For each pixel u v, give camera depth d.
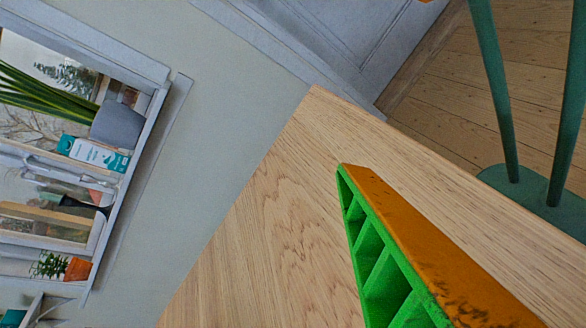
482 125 0.780
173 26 0.664
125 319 1.358
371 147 0.255
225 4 0.670
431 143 0.918
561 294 0.107
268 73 0.839
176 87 0.753
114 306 1.258
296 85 0.899
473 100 0.833
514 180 0.332
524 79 0.712
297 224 0.308
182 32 0.681
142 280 1.211
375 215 0.053
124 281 1.172
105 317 1.288
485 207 0.150
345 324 0.201
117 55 0.646
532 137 0.649
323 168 0.307
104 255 1.025
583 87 0.152
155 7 0.623
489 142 0.744
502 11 0.841
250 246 0.382
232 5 0.696
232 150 0.964
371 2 0.956
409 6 1.009
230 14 0.688
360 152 0.265
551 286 0.111
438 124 0.920
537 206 0.307
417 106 1.031
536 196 0.312
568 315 0.103
